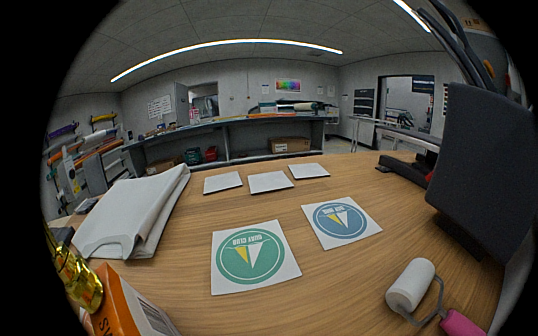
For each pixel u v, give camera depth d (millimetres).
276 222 231
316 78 4187
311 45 2557
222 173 409
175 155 1471
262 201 285
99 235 124
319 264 165
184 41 1483
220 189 315
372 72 3004
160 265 137
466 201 120
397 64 2222
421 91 4842
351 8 1016
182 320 85
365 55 2740
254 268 158
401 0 466
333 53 2999
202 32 1422
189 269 144
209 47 2102
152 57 1450
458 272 103
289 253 178
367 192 311
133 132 2848
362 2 811
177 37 1248
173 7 491
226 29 1565
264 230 216
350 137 4653
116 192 240
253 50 2788
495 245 59
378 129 420
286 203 280
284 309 116
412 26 900
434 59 1339
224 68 3209
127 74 1414
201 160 1469
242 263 163
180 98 2699
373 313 102
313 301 123
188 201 279
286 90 4118
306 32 1976
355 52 2690
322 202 280
